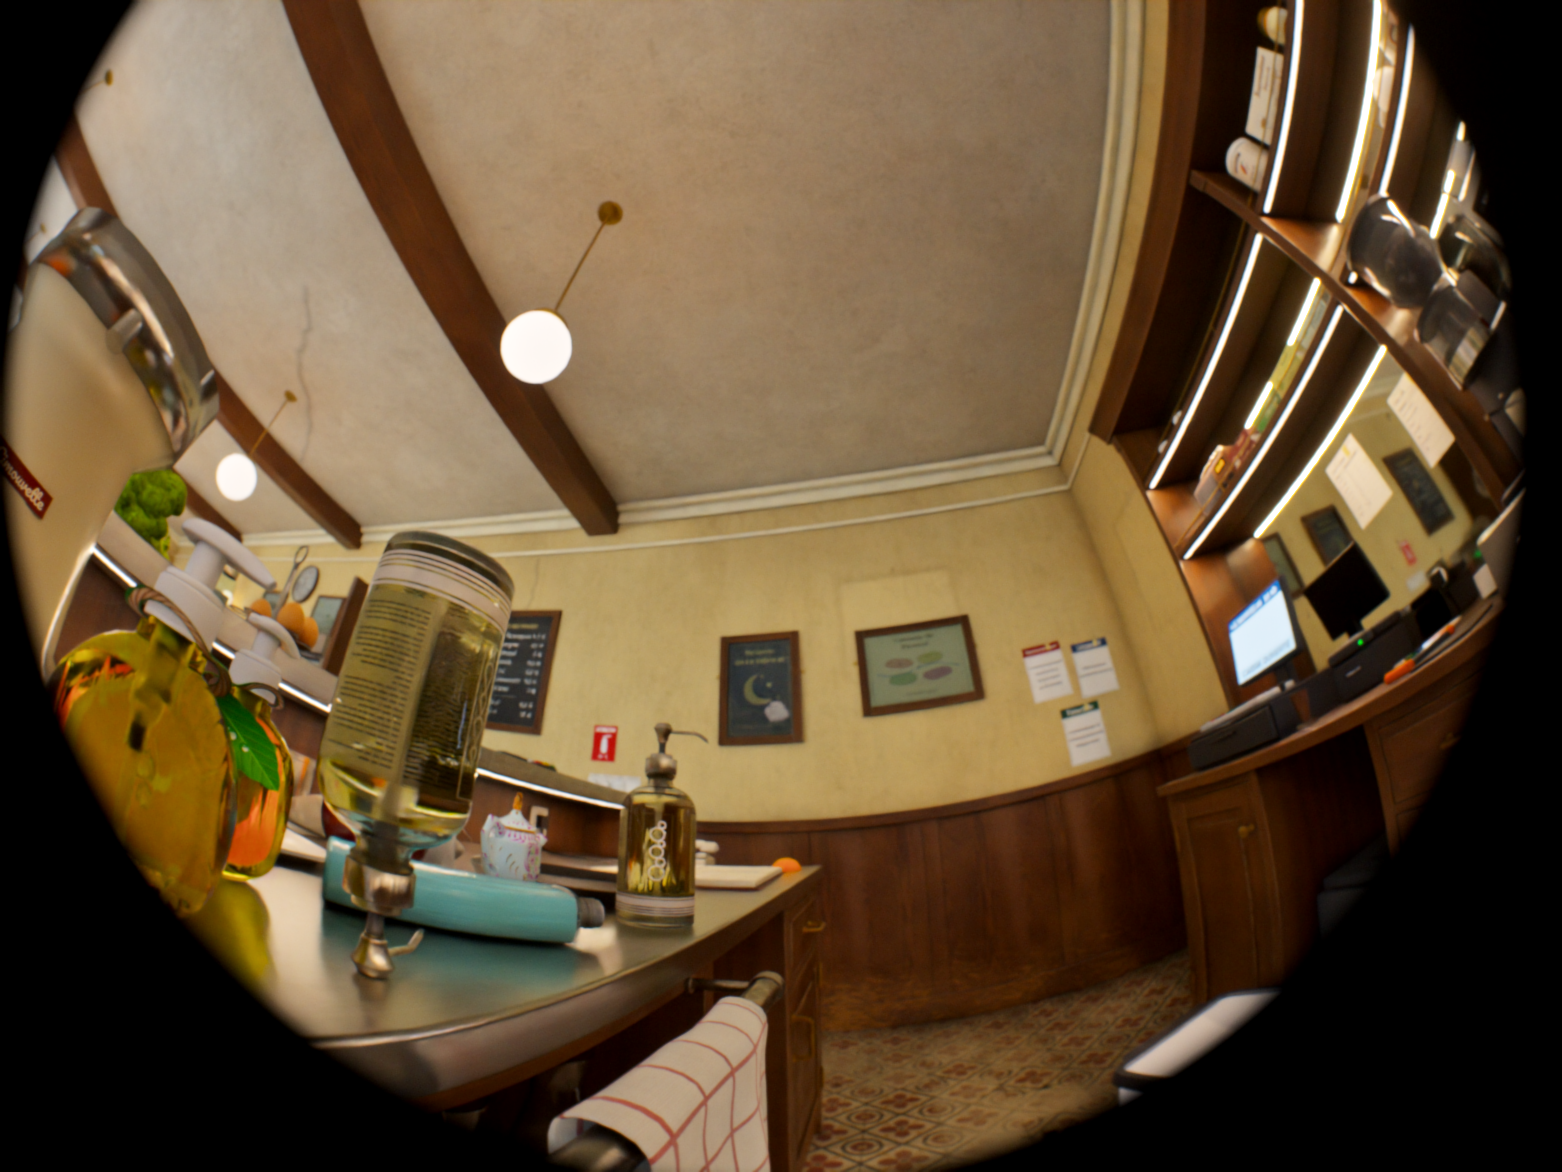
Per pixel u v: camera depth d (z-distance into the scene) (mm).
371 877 115
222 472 1950
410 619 181
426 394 2627
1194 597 1318
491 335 2173
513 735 2404
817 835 1876
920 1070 751
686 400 2713
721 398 2707
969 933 1405
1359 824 392
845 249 2100
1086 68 1448
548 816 1062
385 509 3488
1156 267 1329
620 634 2779
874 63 1535
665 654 2653
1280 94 621
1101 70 1442
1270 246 898
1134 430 1835
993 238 2036
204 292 1914
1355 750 519
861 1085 711
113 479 140
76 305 100
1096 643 2180
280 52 1164
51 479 87
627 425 2840
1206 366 1209
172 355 169
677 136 1737
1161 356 1550
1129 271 1856
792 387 2659
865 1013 1217
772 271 2176
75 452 106
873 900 1613
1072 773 1788
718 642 2655
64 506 96
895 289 2240
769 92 1624
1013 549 2671
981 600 2516
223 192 1533
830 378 2618
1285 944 308
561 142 1717
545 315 1276
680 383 2628
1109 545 2364
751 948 624
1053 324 2355
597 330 2375
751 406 2751
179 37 861
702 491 3277
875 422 2850
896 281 2210
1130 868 1377
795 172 1854
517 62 1464
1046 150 1724
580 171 1812
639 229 2014
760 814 1987
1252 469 1055
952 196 1907
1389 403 625
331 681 457
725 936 343
